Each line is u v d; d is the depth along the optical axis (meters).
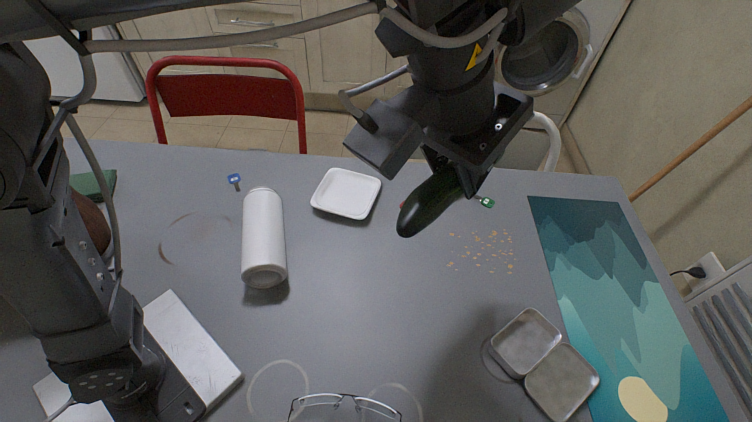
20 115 0.172
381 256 0.586
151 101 0.901
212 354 0.459
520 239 0.621
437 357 0.485
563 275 0.575
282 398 0.444
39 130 0.192
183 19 1.672
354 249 0.592
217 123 1.956
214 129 1.922
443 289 0.552
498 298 0.546
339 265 0.571
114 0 0.142
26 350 0.467
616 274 0.580
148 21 1.689
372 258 0.583
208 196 0.653
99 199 0.628
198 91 0.930
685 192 1.179
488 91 0.266
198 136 1.878
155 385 0.418
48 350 0.286
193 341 0.468
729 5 1.072
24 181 0.179
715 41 1.109
